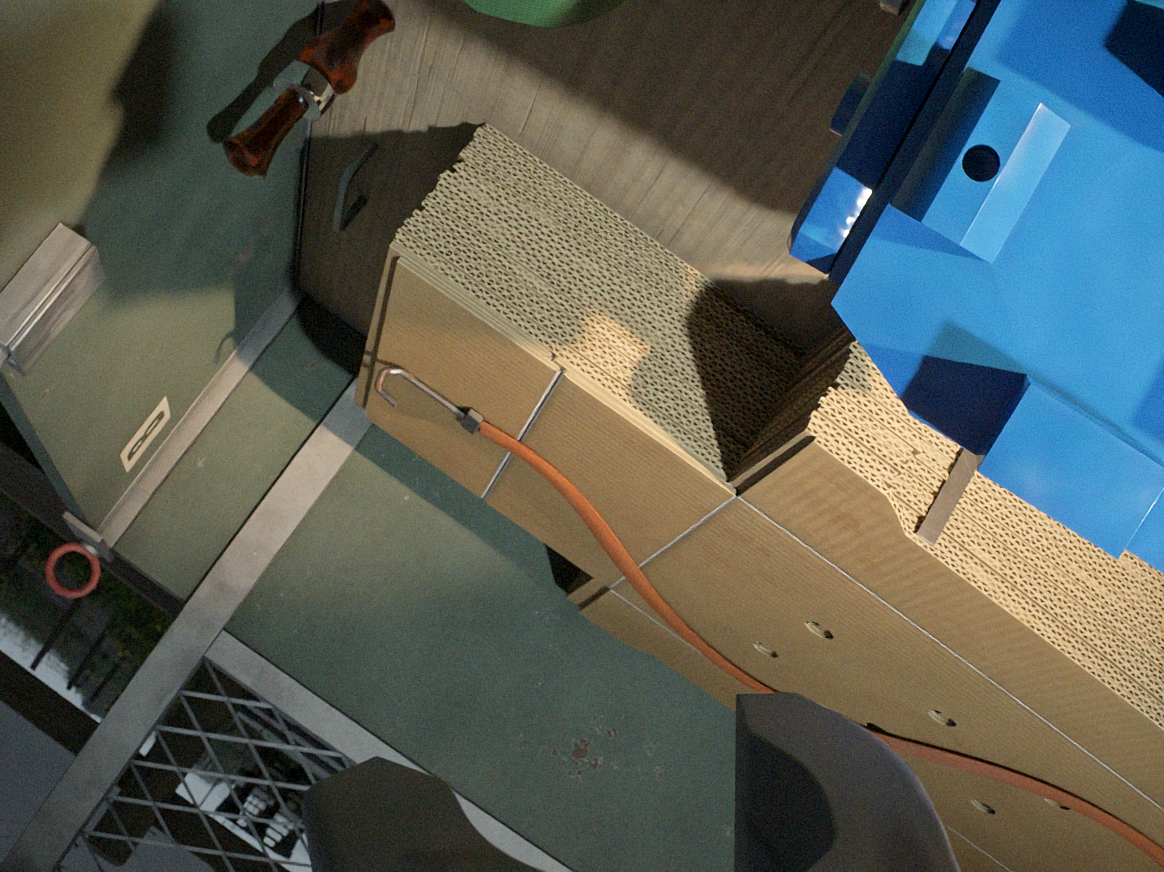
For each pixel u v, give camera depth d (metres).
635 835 1.245
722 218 0.767
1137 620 0.740
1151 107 0.346
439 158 0.901
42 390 0.814
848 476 0.700
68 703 2.725
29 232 0.645
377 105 0.885
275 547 1.226
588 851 1.235
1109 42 0.346
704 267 0.825
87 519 1.119
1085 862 0.998
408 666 1.235
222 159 0.843
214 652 1.199
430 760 1.223
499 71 0.767
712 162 0.725
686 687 1.280
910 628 0.821
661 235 0.823
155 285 0.888
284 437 1.252
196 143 0.780
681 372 0.817
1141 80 0.345
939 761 0.990
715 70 0.655
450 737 1.230
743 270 0.802
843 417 0.698
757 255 0.779
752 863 0.251
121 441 1.064
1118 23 0.344
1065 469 0.351
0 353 0.668
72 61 0.564
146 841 1.174
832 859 0.197
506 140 0.826
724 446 0.816
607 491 0.930
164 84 0.677
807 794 0.224
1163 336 0.360
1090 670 0.722
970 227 0.345
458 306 0.809
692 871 1.249
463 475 1.093
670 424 0.813
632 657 1.276
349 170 0.927
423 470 1.271
